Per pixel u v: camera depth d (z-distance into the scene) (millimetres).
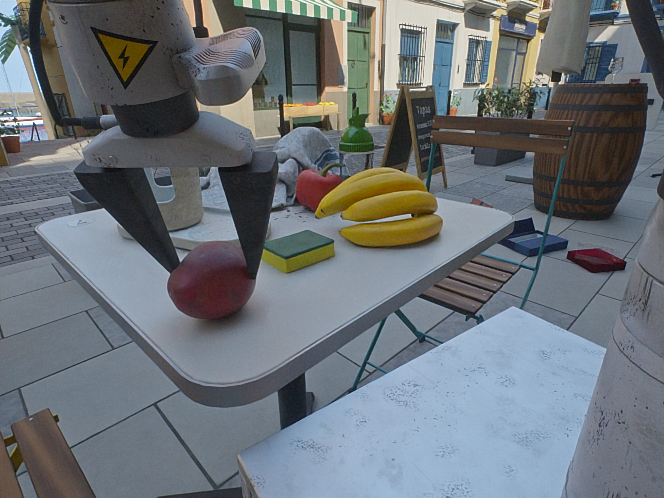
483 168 4777
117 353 1505
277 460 281
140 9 205
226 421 1192
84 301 1877
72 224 648
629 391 183
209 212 672
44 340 1588
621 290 1922
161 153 268
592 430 212
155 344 343
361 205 536
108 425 1183
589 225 2811
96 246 557
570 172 2790
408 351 1498
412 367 372
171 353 330
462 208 711
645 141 6854
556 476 267
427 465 276
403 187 566
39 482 522
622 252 2355
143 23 208
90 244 565
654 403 171
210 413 1222
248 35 251
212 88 210
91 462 1066
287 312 388
